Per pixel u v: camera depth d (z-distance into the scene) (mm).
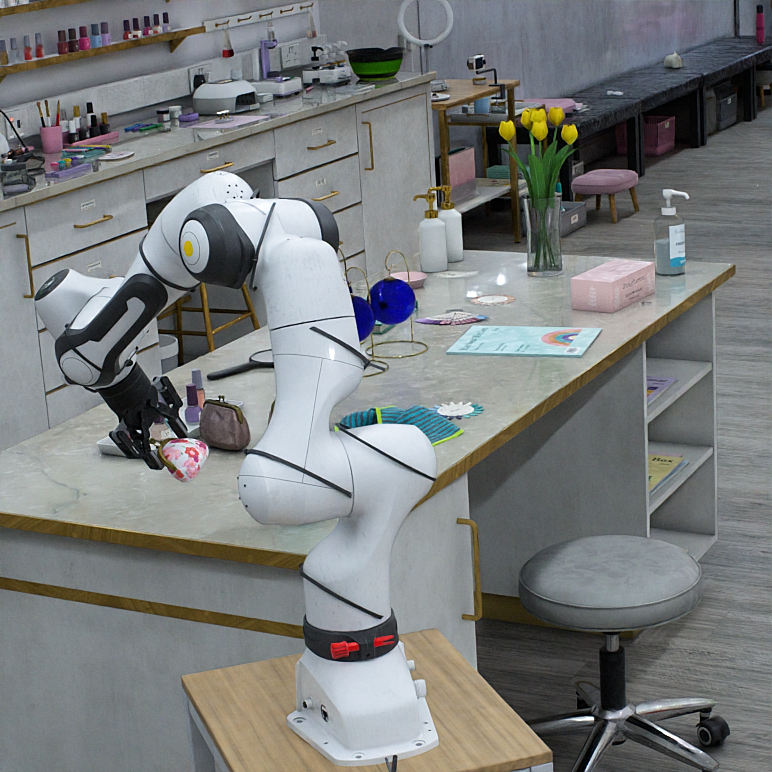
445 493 3153
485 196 8301
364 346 3899
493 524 4318
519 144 9674
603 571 3485
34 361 5441
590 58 10457
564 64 10129
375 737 2315
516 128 9108
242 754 2347
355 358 2330
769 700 3915
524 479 4247
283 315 2315
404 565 3037
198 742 2589
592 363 3669
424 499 3033
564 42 10107
